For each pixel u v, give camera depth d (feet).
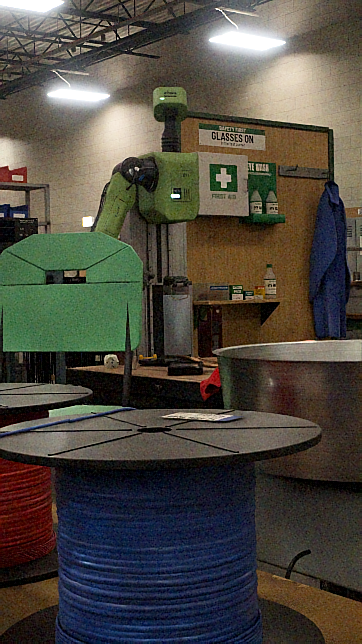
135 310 7.829
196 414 3.170
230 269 18.282
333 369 4.162
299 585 3.476
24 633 2.978
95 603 2.659
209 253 17.966
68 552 2.735
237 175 17.815
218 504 2.661
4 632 2.990
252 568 2.817
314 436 2.694
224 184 17.627
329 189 19.451
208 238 17.946
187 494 2.611
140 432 2.816
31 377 16.809
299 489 4.667
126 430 2.882
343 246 19.445
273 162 18.910
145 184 11.150
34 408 3.568
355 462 4.201
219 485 2.659
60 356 15.426
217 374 7.390
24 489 3.763
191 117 17.659
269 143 18.838
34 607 3.300
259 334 18.756
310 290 19.394
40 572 3.618
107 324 7.876
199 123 17.766
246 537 2.767
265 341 18.854
